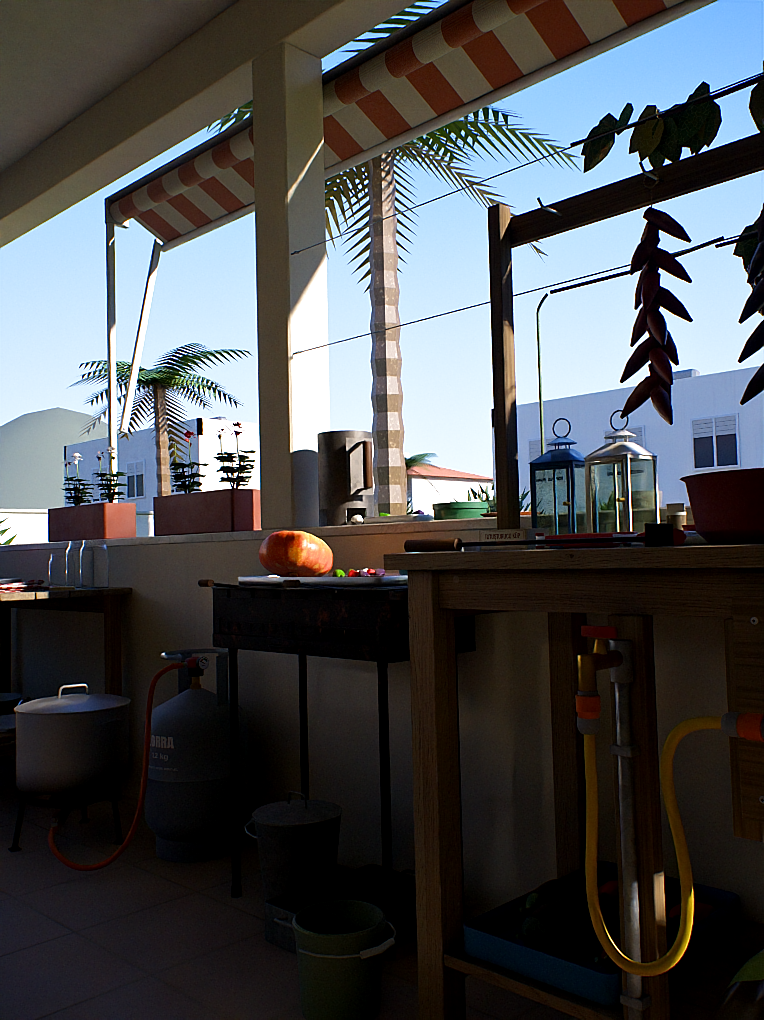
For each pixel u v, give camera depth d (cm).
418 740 166.2
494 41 260.4
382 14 269.9
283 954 200.2
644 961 134.4
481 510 235.5
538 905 168.8
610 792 198.0
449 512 234.0
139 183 373.3
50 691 381.0
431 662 164.3
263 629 225.4
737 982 133.2
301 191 283.6
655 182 173.0
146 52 327.9
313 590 213.0
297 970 192.3
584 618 198.1
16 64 334.2
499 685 219.3
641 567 132.6
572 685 194.1
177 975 191.6
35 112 369.8
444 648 166.1
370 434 269.0
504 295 193.4
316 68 290.8
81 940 210.6
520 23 252.9
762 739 116.6
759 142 159.5
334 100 292.5
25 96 357.0
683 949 122.4
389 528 245.4
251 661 286.9
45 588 328.7
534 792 211.8
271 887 224.7
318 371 284.5
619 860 137.5
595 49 251.3
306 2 274.3
